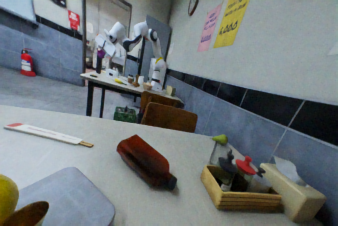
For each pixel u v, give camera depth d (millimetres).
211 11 1323
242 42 870
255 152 667
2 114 439
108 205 231
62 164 328
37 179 288
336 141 466
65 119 494
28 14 4649
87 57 5542
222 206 349
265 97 663
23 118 444
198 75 1362
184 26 2065
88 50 5365
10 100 1873
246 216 367
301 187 435
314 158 497
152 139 550
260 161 641
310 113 520
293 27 629
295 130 544
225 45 1023
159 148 506
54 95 2346
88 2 5458
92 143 417
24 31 2735
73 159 347
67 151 365
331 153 471
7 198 172
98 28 5735
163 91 1886
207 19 1373
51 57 2926
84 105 2335
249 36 828
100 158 372
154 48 1558
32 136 385
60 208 215
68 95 2515
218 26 1162
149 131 607
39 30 2771
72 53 2989
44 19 2743
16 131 390
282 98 599
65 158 344
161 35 2766
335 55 507
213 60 1144
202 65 1315
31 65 2792
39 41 2815
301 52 583
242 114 766
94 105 2461
